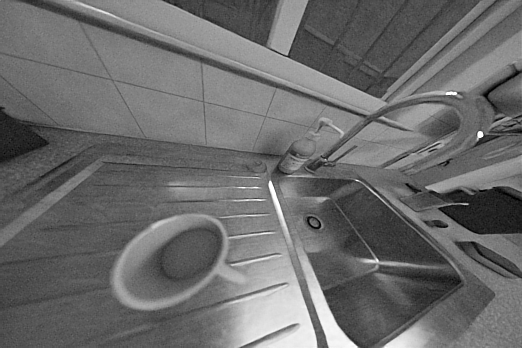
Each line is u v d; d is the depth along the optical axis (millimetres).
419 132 474
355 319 196
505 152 227
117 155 259
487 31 323
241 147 406
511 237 1245
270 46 289
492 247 389
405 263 349
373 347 148
